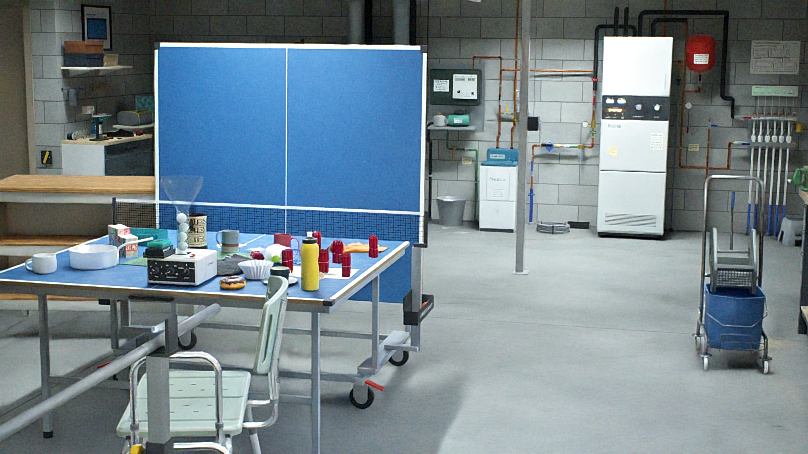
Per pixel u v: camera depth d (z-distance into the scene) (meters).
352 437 5.067
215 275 4.807
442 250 9.674
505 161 10.773
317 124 6.056
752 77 10.509
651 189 10.219
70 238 6.722
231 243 5.317
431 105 11.206
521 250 8.715
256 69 6.095
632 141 10.192
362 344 6.631
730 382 5.963
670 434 5.154
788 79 10.442
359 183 6.044
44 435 5.010
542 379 5.978
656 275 8.723
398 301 6.073
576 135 10.948
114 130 11.087
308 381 5.896
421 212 5.650
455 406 5.517
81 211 6.811
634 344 6.700
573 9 10.773
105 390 5.705
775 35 10.409
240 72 6.117
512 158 10.798
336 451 4.892
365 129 6.001
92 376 2.551
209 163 6.219
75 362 6.194
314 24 11.355
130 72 11.361
